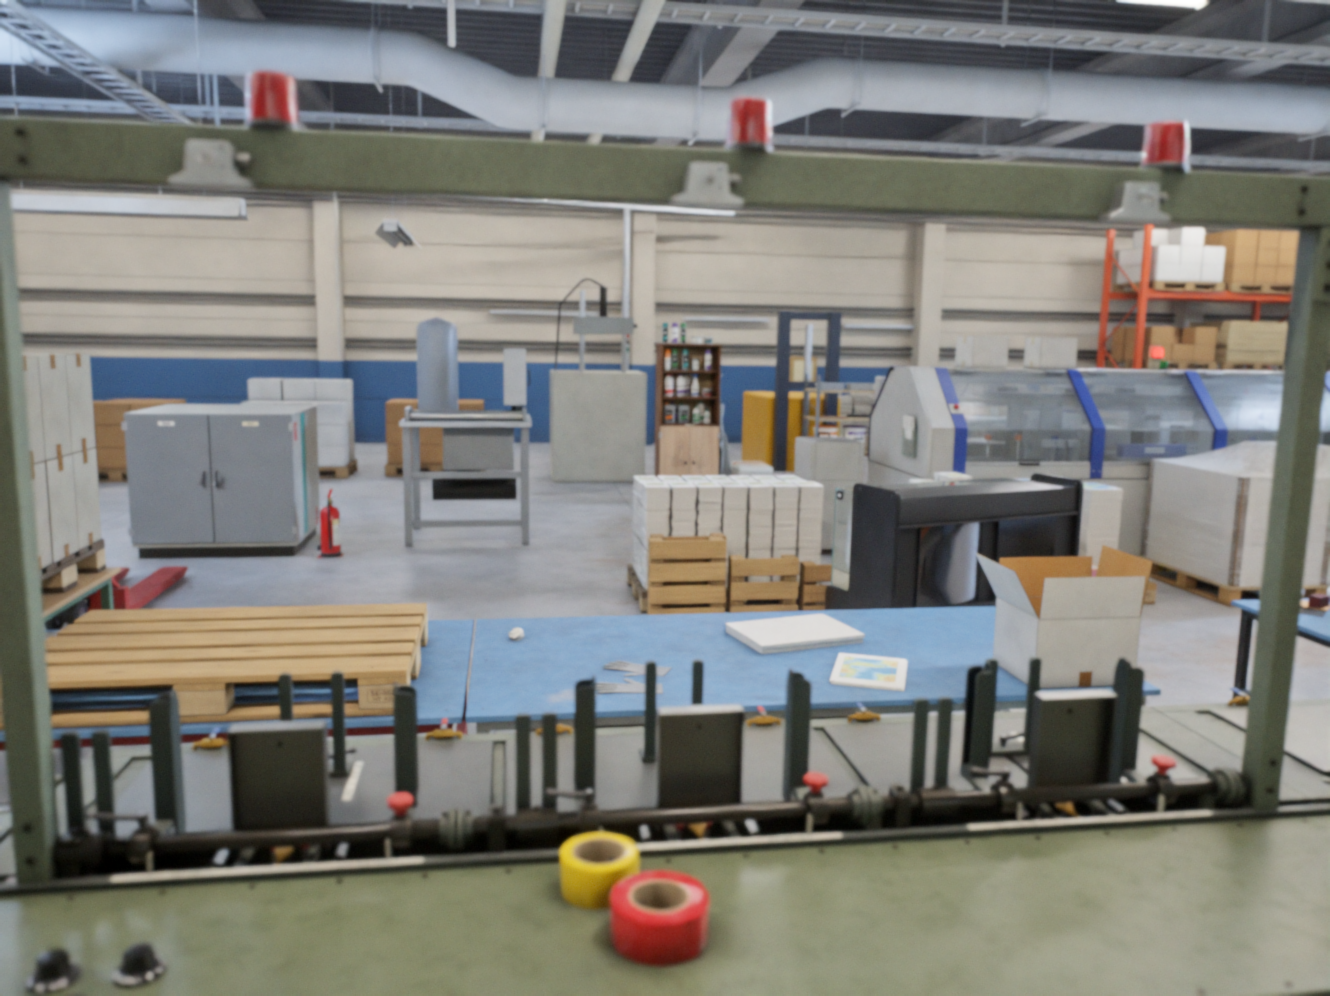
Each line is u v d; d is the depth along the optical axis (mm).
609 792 1807
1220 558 6854
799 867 1561
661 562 6034
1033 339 8012
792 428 12025
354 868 1517
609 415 11993
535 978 1280
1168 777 1743
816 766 1933
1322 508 6764
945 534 5041
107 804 1511
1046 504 5313
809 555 6520
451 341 8535
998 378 7882
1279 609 1698
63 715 3008
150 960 1270
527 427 8224
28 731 1420
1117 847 1640
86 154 1320
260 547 7753
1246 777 1757
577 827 1591
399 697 1623
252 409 7983
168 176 1339
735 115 1447
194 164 1312
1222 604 6812
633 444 12088
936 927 1407
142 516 7542
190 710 3014
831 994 1258
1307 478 1669
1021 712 2237
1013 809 1691
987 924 1416
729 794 1700
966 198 1508
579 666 3606
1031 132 13434
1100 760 1799
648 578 6102
